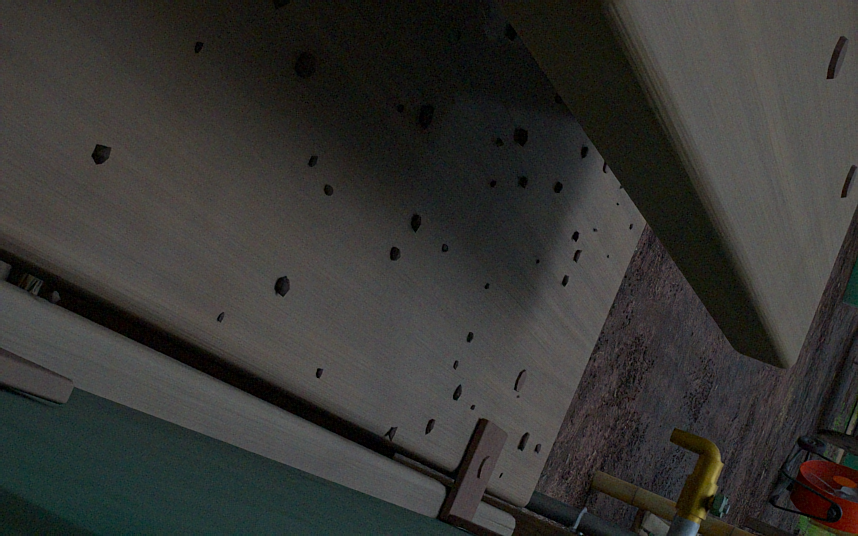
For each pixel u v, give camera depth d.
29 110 0.173
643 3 0.142
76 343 0.199
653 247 4.062
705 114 0.184
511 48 0.312
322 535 0.116
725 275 0.266
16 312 0.184
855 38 0.279
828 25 0.245
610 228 0.440
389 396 0.317
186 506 0.088
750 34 0.191
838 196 0.343
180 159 0.207
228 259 0.230
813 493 9.887
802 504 9.968
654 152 0.189
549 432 0.459
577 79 0.167
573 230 0.404
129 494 0.080
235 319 0.239
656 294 4.309
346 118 0.251
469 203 0.321
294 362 0.266
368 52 0.250
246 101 0.218
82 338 0.200
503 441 0.402
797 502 10.021
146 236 0.206
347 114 0.251
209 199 0.218
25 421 0.099
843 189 0.345
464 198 0.317
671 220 0.233
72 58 0.177
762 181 0.239
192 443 0.183
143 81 0.192
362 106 0.255
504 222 0.347
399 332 0.309
